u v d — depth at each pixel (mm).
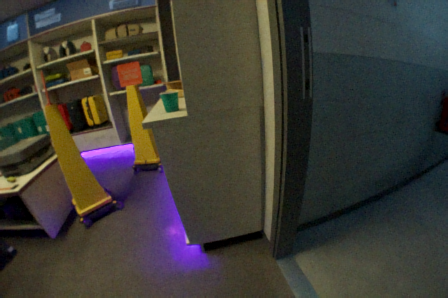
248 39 636
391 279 648
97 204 1316
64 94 2536
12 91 1961
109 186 1824
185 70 636
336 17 632
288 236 860
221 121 743
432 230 825
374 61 758
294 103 573
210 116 725
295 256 948
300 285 766
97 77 2347
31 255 883
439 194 1098
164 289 802
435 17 726
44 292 646
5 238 970
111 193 1699
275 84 597
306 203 1026
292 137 622
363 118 879
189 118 710
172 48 2728
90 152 2691
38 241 1025
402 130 1019
